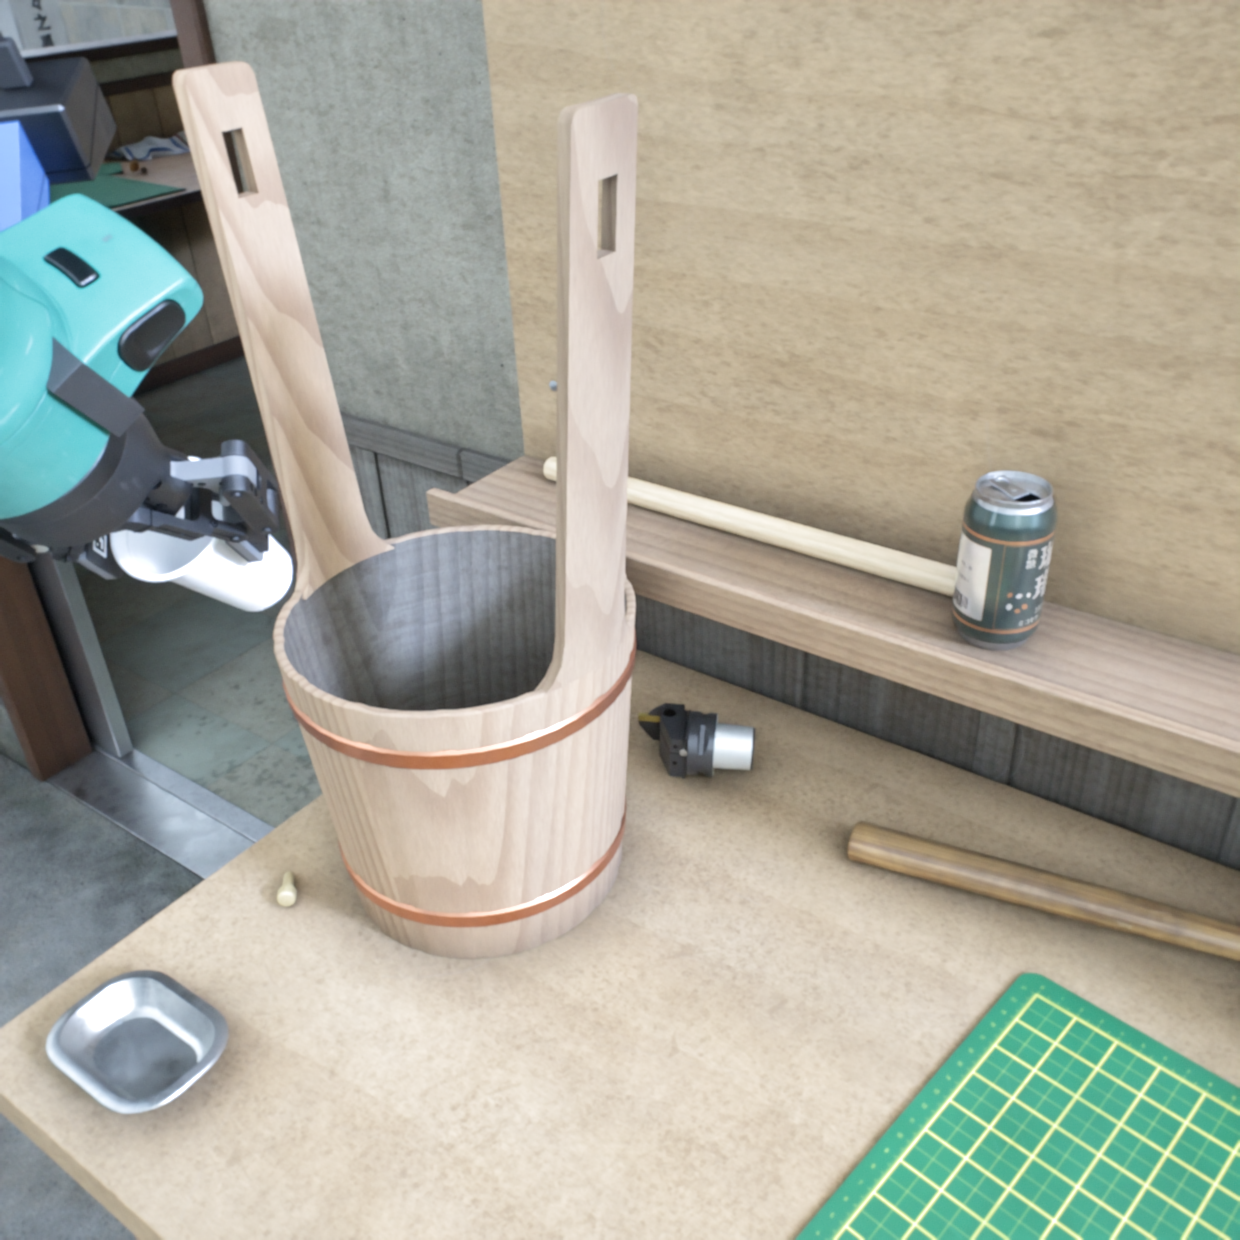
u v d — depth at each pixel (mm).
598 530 656
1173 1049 722
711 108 787
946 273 743
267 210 720
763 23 741
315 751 746
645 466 963
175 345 3993
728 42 760
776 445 877
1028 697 704
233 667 2555
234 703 2443
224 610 2755
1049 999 753
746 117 776
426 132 994
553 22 829
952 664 725
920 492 823
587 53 824
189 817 2148
